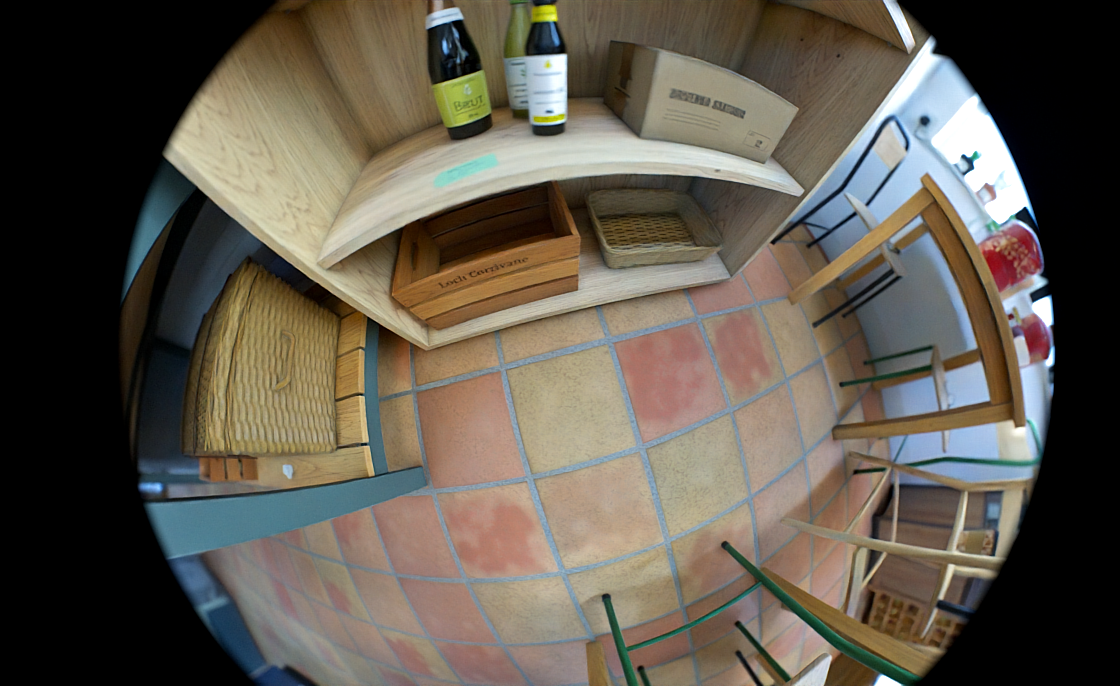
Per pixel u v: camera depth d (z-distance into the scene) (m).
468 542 0.470
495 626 0.375
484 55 0.189
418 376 0.596
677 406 0.613
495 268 0.421
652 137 0.263
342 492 0.230
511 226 0.652
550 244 0.409
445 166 0.232
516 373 0.618
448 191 0.213
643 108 0.218
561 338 0.652
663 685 0.274
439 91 0.165
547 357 0.637
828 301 0.788
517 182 0.237
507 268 0.434
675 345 0.663
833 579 0.373
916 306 0.395
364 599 0.312
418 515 0.476
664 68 0.149
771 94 0.150
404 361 0.606
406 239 0.413
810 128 0.197
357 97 0.140
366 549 0.399
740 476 0.556
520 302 0.572
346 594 0.295
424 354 0.617
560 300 0.594
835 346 0.713
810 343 0.703
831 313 0.621
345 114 0.148
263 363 0.169
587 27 0.171
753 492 0.540
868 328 0.726
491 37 0.156
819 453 0.573
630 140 0.263
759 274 0.776
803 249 0.878
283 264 0.333
